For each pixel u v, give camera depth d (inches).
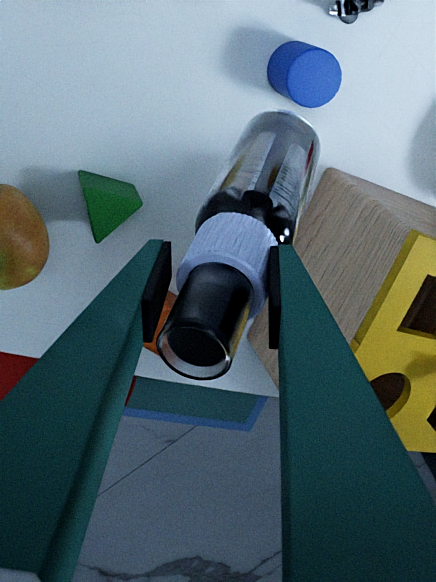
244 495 55.67
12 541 2.77
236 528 57.77
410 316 22.80
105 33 15.38
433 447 18.99
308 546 2.80
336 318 16.97
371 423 3.66
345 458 3.37
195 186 18.20
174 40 15.98
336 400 3.87
